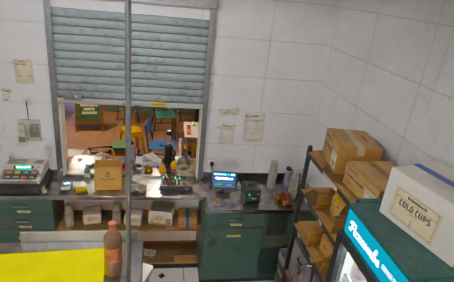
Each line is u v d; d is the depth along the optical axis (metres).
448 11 2.048
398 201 1.664
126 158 1.321
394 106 2.493
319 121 3.658
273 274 3.839
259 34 3.428
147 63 3.346
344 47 3.204
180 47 3.326
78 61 3.251
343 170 2.451
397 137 2.451
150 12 3.219
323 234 2.694
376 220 1.705
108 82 3.357
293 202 3.581
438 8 2.123
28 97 3.348
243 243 3.597
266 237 3.636
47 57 3.242
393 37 2.528
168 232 4.145
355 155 2.408
